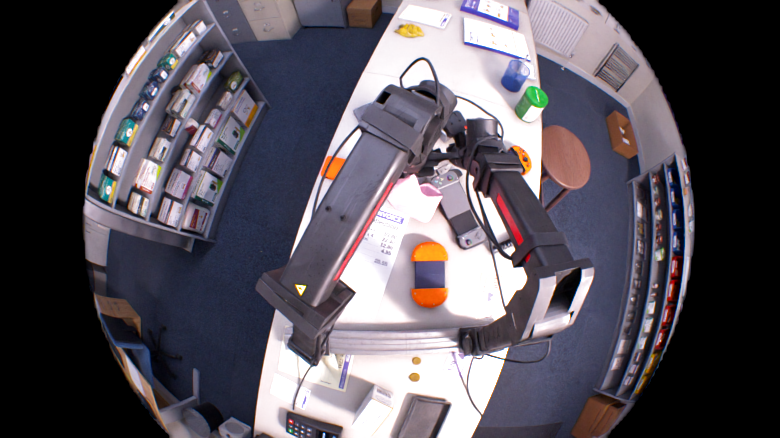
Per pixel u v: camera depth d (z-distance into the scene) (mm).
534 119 761
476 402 602
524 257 290
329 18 1944
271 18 1786
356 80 1936
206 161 1458
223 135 1497
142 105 711
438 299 637
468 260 690
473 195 727
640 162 1737
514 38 858
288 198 1735
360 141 253
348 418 600
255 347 1523
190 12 711
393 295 676
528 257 286
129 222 989
